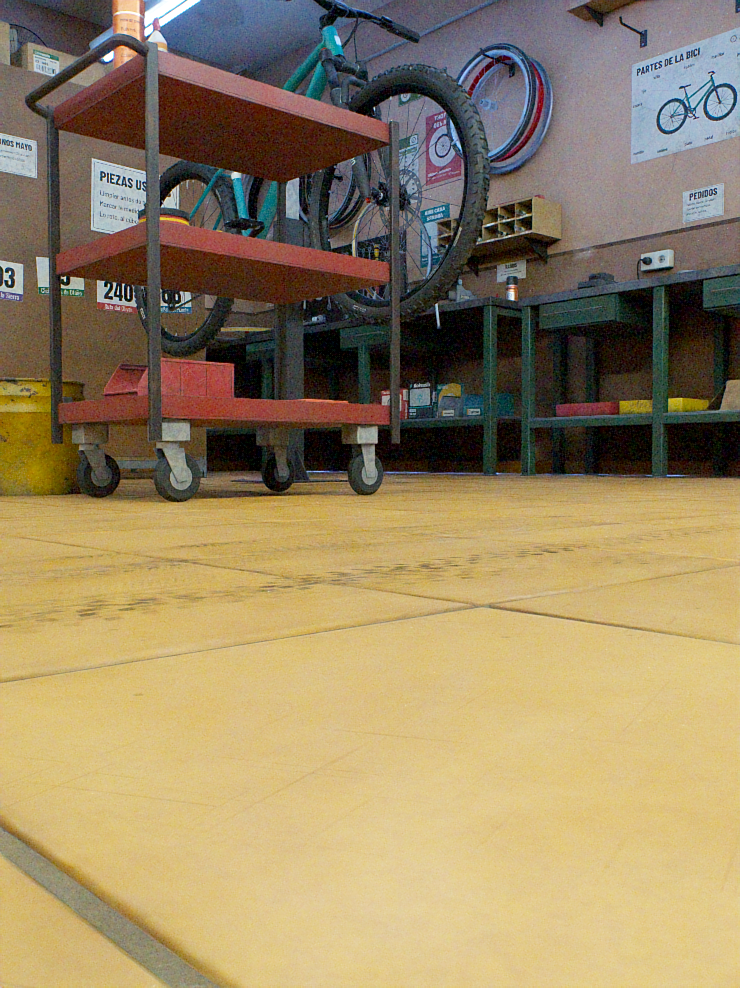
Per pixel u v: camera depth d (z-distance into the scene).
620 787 0.247
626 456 4.910
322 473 5.733
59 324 2.130
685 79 4.608
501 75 5.448
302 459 3.615
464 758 0.271
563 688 0.354
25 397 2.274
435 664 0.396
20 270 3.839
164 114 2.024
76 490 2.399
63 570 0.748
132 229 1.862
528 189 5.328
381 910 0.180
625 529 1.144
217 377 2.076
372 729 0.300
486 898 0.185
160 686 0.358
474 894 0.186
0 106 3.770
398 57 6.060
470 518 1.362
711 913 0.178
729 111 4.449
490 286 5.551
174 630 0.475
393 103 6.105
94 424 2.116
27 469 2.288
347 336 5.458
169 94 1.914
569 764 0.266
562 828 0.220
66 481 2.354
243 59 6.973
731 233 4.460
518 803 0.236
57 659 0.406
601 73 4.958
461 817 0.227
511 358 5.450
